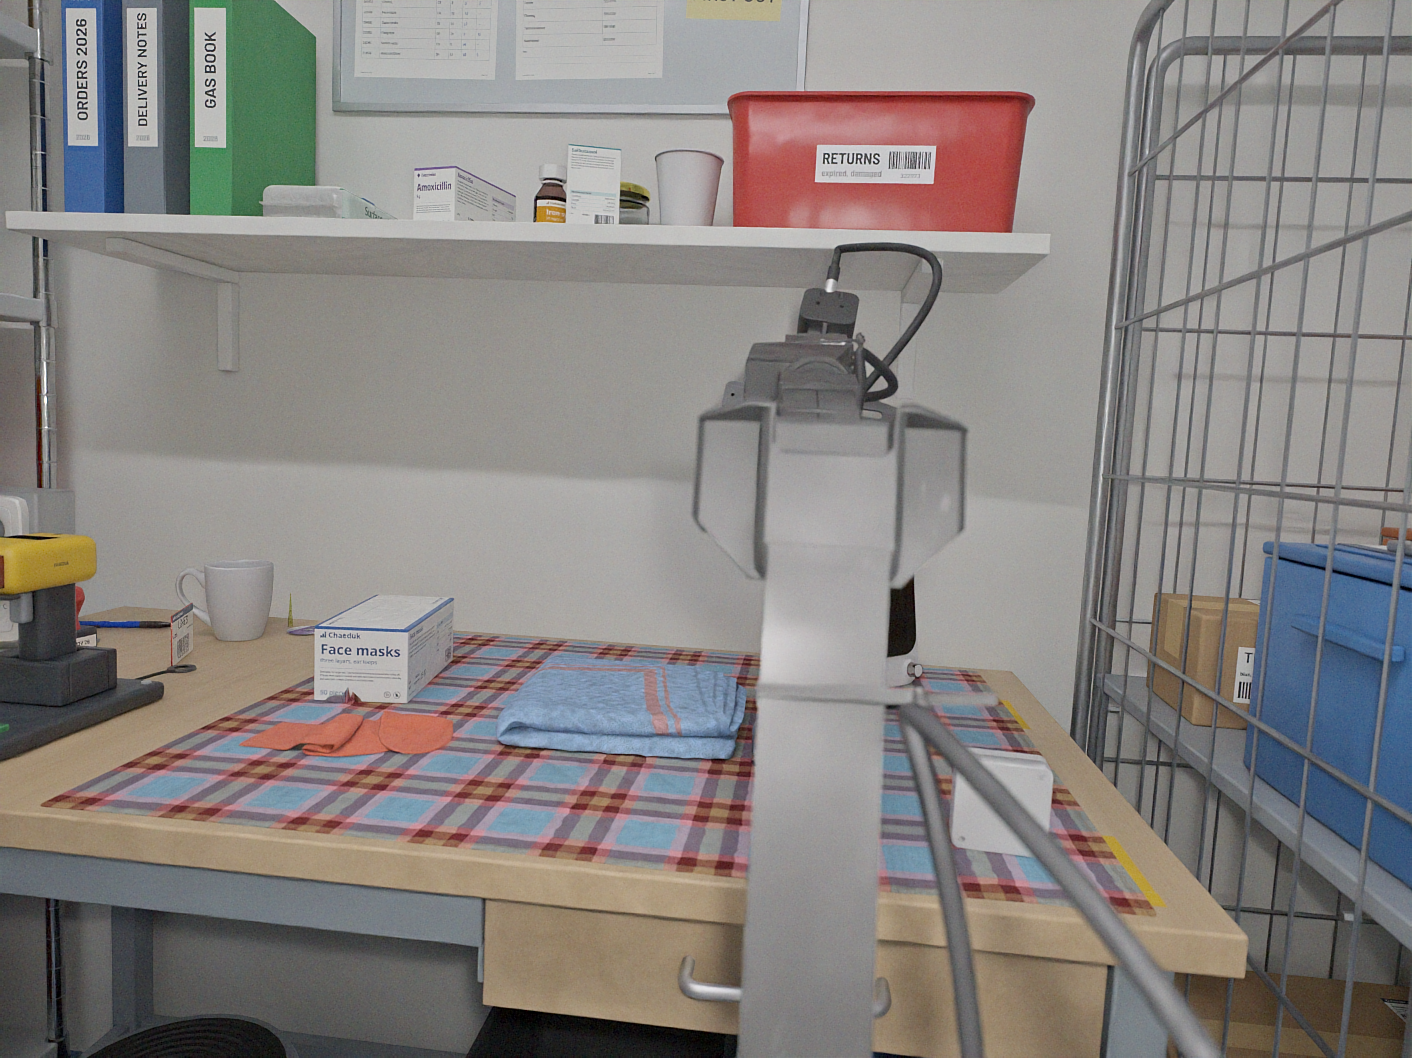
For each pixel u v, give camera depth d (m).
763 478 0.300
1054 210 1.200
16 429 1.399
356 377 1.330
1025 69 1.189
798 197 1.005
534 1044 1.119
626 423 1.290
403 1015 1.409
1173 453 0.940
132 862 0.704
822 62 1.218
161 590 1.394
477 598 1.337
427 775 0.773
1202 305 1.135
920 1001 0.637
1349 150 1.154
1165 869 0.664
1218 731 0.945
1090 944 0.586
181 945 1.443
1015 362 1.222
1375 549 0.739
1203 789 1.242
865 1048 0.266
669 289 1.267
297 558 1.364
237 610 1.189
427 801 0.719
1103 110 1.183
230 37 1.088
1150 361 1.202
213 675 1.042
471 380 1.310
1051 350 1.216
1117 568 1.166
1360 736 0.665
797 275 1.150
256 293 1.336
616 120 1.255
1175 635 1.023
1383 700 0.581
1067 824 0.734
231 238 1.085
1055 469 1.228
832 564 0.292
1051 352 1.216
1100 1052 0.635
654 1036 1.115
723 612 1.297
